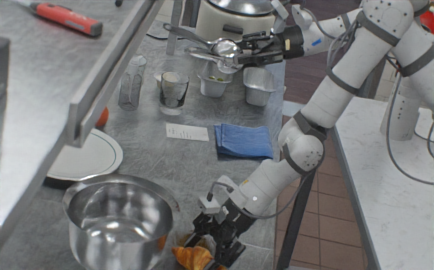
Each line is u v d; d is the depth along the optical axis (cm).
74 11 130.8
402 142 222.8
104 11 133.5
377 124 230.7
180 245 163.3
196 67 251.1
